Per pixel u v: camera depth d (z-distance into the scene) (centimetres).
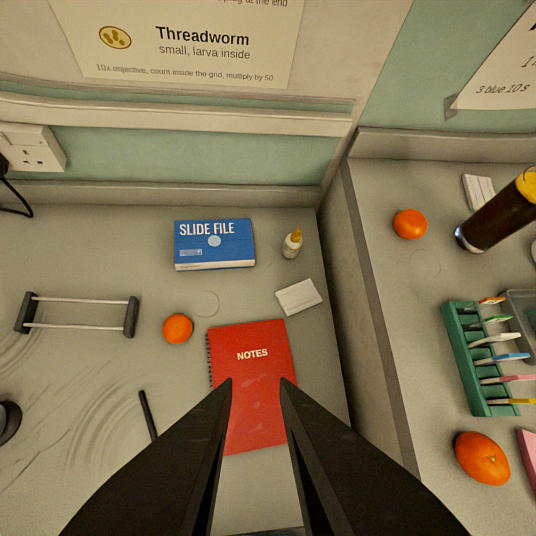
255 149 61.2
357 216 57.9
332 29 43.1
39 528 47.0
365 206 57.8
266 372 58.1
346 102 53.2
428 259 54.5
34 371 54.8
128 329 56.7
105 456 50.9
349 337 62.0
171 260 66.5
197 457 7.3
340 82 50.2
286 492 51.7
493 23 45.2
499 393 43.5
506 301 51.1
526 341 48.0
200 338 60.4
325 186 72.6
